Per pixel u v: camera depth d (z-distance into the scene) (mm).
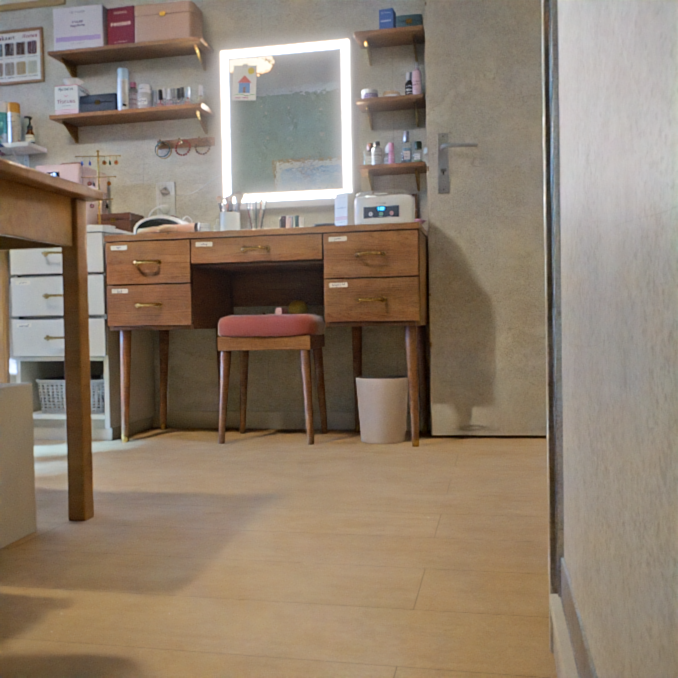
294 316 2697
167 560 1410
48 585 1285
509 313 2750
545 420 2743
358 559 1395
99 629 1095
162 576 1321
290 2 3076
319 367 2928
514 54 2725
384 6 3000
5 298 2929
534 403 2746
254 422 3140
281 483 2065
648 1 387
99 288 2825
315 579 1291
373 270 2576
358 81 3029
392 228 2555
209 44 3150
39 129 3316
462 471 2182
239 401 3163
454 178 2764
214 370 3182
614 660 535
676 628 344
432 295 2785
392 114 3005
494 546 1459
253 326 2708
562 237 910
